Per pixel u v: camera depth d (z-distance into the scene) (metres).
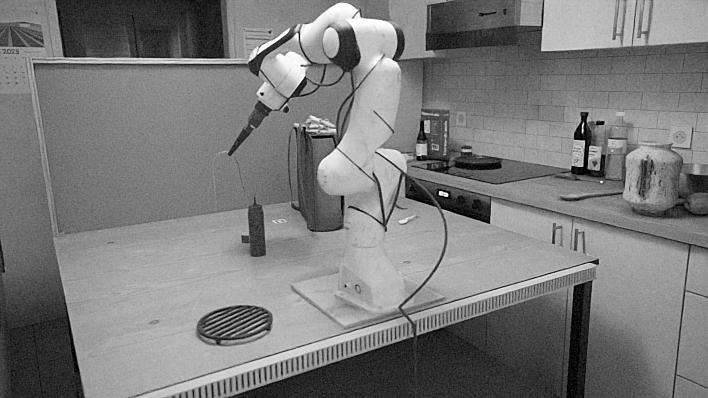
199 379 1.107
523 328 2.268
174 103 2.241
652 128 2.305
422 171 2.672
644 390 1.854
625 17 2.003
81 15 7.085
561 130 2.676
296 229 2.134
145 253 1.881
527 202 2.131
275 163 2.519
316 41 1.409
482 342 2.489
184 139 2.287
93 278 1.660
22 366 2.695
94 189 2.146
